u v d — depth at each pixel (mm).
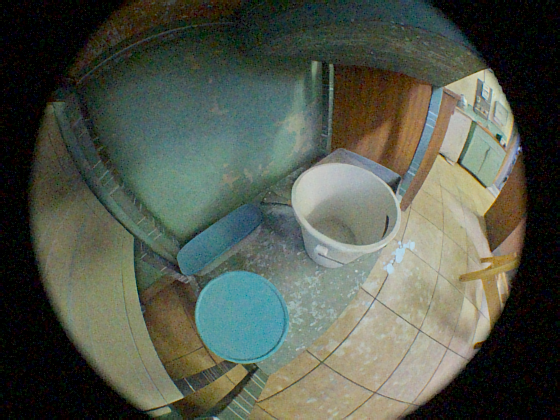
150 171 296
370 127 593
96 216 150
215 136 395
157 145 280
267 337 137
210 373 142
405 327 258
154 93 198
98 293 66
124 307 110
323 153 733
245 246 420
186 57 192
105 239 159
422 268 408
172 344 289
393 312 332
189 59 201
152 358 70
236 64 292
